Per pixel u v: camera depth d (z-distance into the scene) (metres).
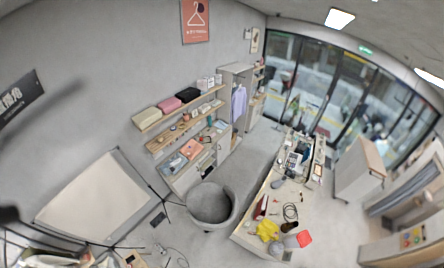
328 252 1.259
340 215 1.713
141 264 0.967
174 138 1.496
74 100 0.609
